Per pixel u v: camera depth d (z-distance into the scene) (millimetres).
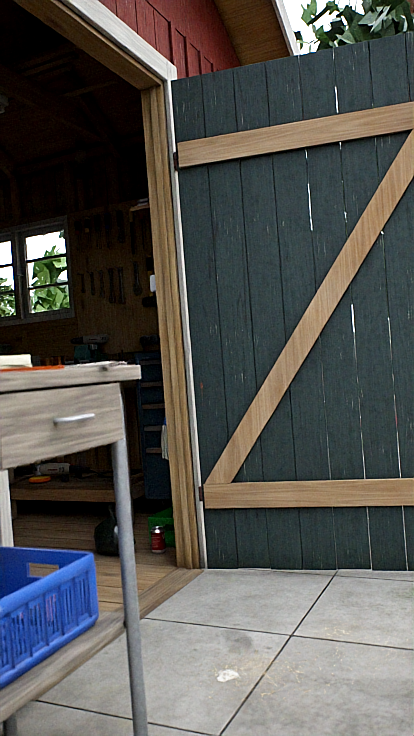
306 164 2436
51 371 1097
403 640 1845
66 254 4280
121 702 1618
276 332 2480
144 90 2643
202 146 2516
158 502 3613
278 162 2459
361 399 2402
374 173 2367
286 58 2440
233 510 2546
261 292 2491
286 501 2467
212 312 2545
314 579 2412
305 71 2423
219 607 2204
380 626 1951
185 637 1980
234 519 2548
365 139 2372
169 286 2613
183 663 1806
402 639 1851
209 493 2548
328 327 2427
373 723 1443
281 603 2198
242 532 2537
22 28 3513
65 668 1155
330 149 2406
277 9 3111
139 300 4033
